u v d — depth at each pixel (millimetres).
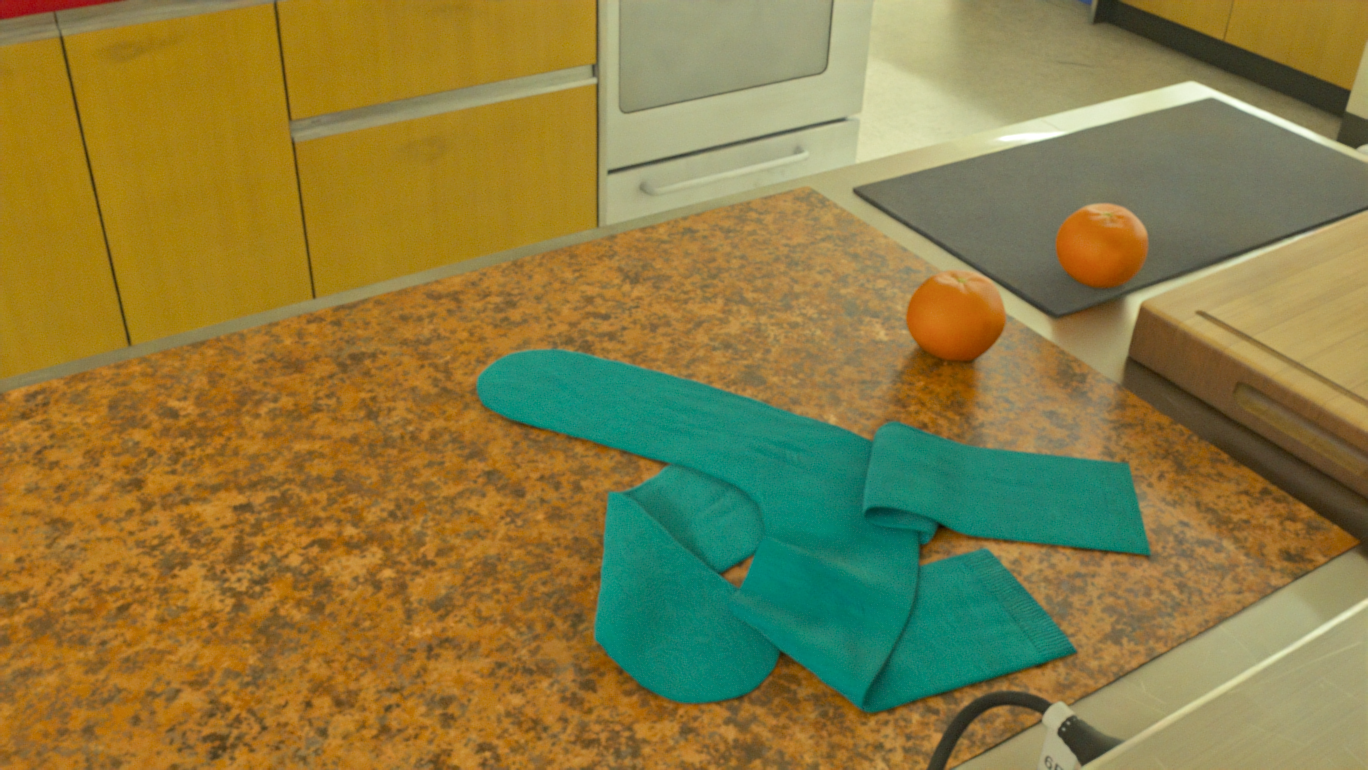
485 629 647
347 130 2165
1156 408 829
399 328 877
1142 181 1108
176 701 601
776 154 2932
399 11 2112
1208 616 670
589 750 586
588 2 2289
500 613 657
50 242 1989
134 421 781
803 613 653
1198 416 823
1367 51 3421
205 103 2015
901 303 926
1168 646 651
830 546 704
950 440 782
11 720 587
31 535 692
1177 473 771
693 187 2851
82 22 1875
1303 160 1159
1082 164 1133
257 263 2194
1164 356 850
